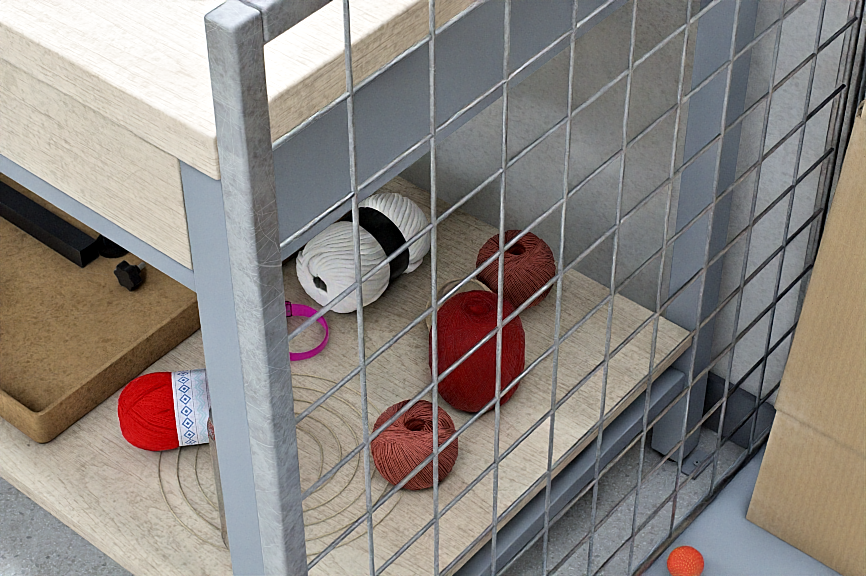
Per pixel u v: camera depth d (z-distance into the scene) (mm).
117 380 1856
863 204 1608
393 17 1171
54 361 1893
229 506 1402
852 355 1676
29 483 1777
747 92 1815
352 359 1901
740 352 2031
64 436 1823
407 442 1725
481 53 1342
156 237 1254
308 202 1250
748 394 2054
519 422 1834
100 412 1847
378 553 1713
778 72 1774
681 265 1886
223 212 1175
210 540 1725
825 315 1678
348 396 1862
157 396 1767
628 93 1295
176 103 1103
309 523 1737
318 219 1053
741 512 1842
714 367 2074
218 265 1215
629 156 1978
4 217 2057
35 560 1986
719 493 1860
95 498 1763
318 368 1891
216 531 1733
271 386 1074
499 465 1792
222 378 1297
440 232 2047
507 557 1810
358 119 1254
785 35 1743
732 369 2055
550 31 1408
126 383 1872
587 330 1931
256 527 1391
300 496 1160
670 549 1807
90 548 1998
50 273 1992
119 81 1119
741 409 2066
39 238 2027
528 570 1974
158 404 1763
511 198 2150
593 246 1362
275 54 1139
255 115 945
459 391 1803
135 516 1747
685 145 1788
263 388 1074
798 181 1643
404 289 1978
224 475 1379
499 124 2092
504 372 1791
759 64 1785
